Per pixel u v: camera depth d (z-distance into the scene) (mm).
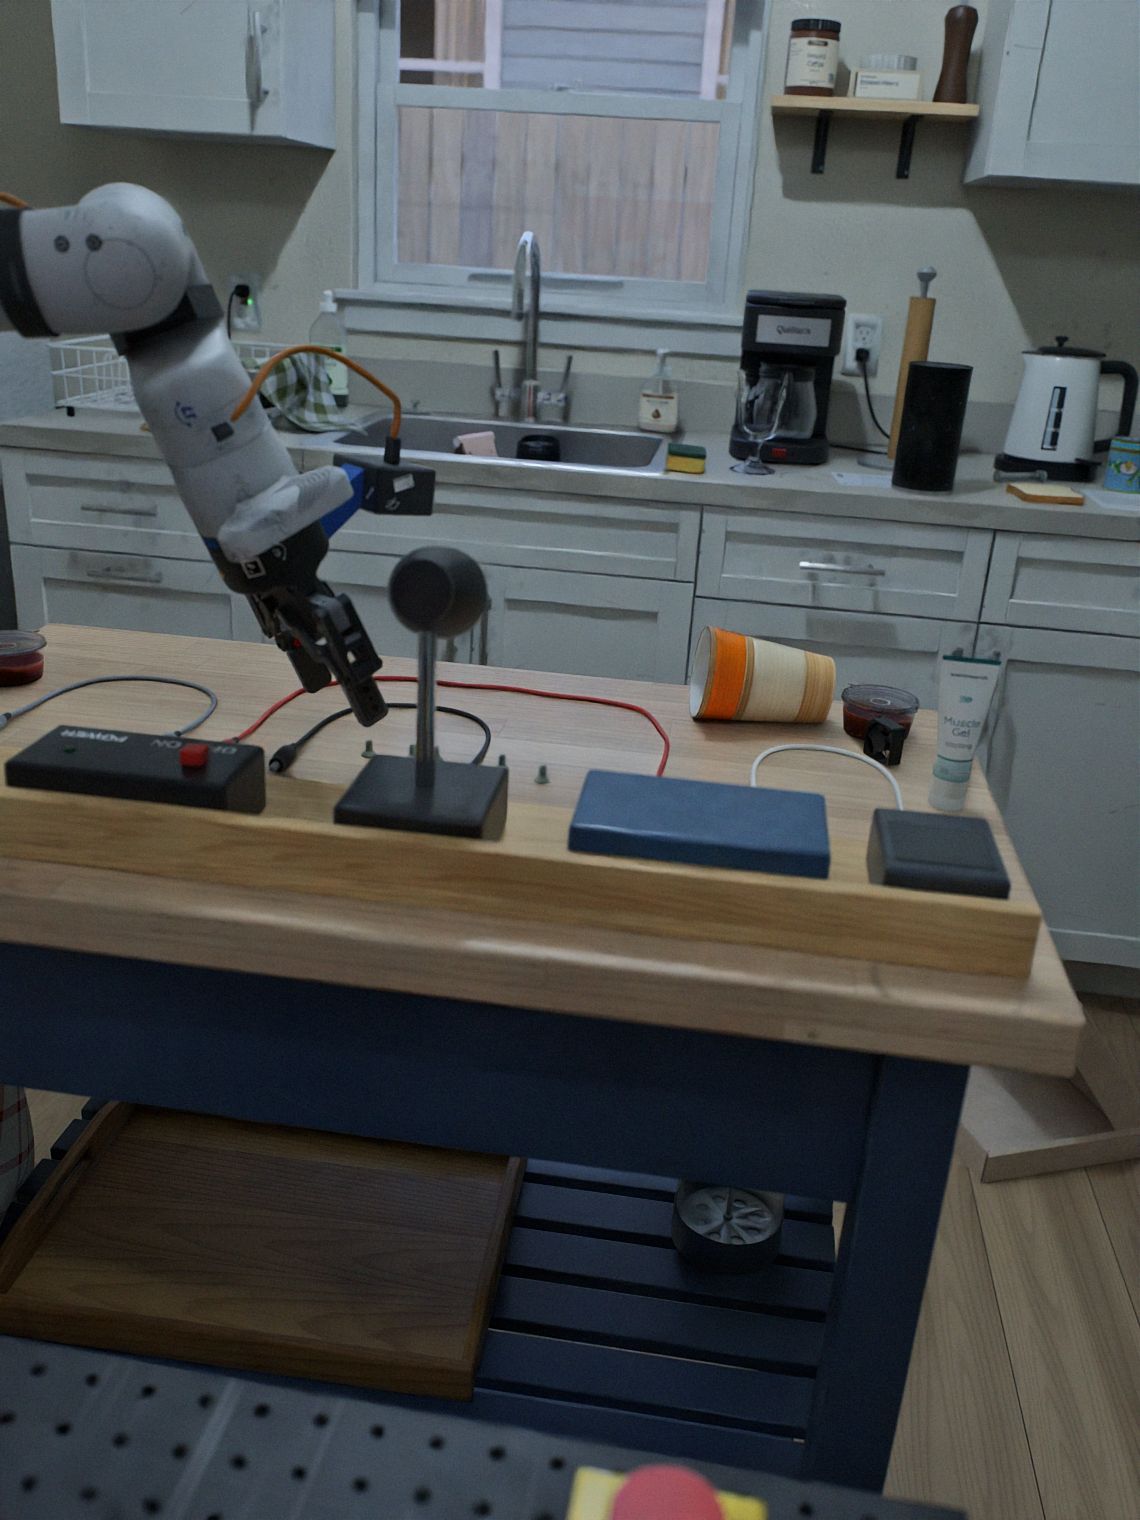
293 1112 829
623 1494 440
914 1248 782
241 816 766
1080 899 2308
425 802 775
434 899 759
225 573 856
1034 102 2141
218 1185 1186
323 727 1023
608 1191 1235
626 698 1130
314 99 2448
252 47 2268
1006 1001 703
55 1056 839
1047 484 2296
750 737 1058
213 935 746
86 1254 1099
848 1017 708
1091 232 2467
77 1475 522
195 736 990
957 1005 699
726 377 2655
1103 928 2322
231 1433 544
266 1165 1215
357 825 765
